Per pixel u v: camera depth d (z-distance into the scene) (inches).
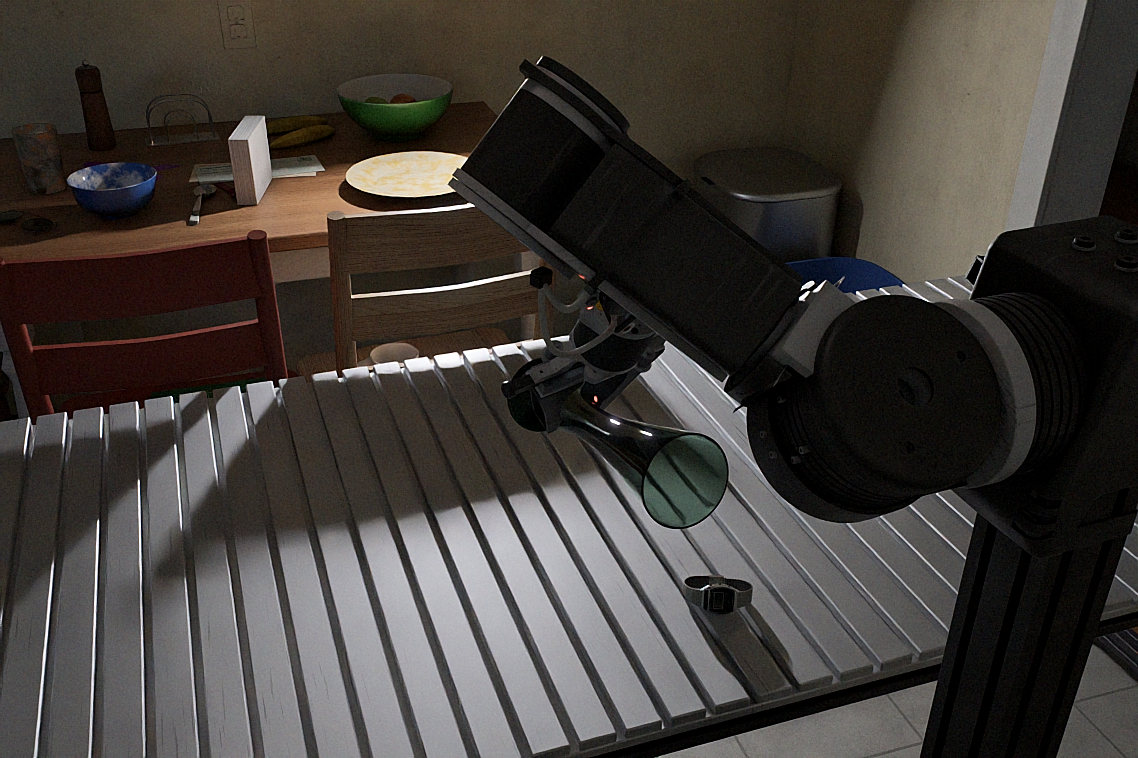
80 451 53.28
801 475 22.59
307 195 81.87
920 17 92.80
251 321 63.08
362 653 41.39
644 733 38.57
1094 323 22.24
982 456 21.22
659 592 44.49
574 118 21.62
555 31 104.51
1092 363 22.29
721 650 42.30
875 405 20.92
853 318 21.38
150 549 46.75
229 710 38.91
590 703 39.26
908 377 21.88
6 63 91.56
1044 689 28.31
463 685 39.99
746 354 21.67
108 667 40.72
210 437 54.42
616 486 51.09
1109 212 162.34
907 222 98.75
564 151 21.75
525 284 69.33
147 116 90.74
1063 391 22.21
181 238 74.43
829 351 21.05
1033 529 23.48
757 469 52.32
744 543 47.30
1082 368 22.38
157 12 93.21
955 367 21.65
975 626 28.62
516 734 38.62
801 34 111.21
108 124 90.19
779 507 49.59
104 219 77.36
